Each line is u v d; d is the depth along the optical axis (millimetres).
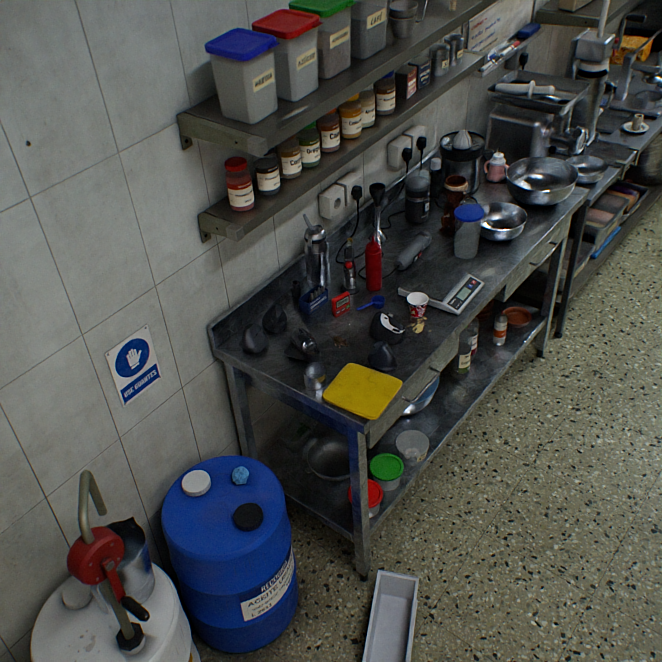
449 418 2925
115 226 1902
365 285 2582
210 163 2090
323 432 2908
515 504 2911
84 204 1804
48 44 1598
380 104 2494
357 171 2705
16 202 1664
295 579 2568
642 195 4091
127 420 2207
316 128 2325
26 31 1553
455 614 2594
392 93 2478
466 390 3035
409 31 2210
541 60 3637
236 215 2102
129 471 2302
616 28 4275
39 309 1813
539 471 3023
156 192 1969
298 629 2585
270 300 2521
